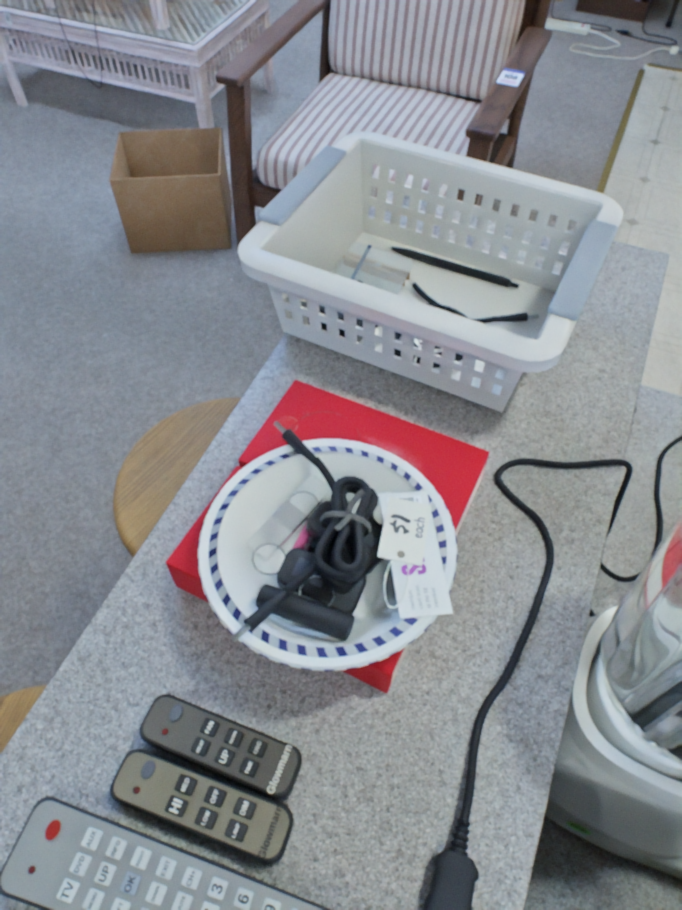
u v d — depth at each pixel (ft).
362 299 1.757
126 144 7.924
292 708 1.480
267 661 1.542
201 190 7.420
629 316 2.213
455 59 7.121
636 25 11.639
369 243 2.402
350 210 2.302
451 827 1.345
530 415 1.967
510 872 1.300
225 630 1.585
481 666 1.535
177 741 1.384
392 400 2.001
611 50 11.086
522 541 1.723
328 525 1.446
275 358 2.102
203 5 9.742
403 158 2.188
